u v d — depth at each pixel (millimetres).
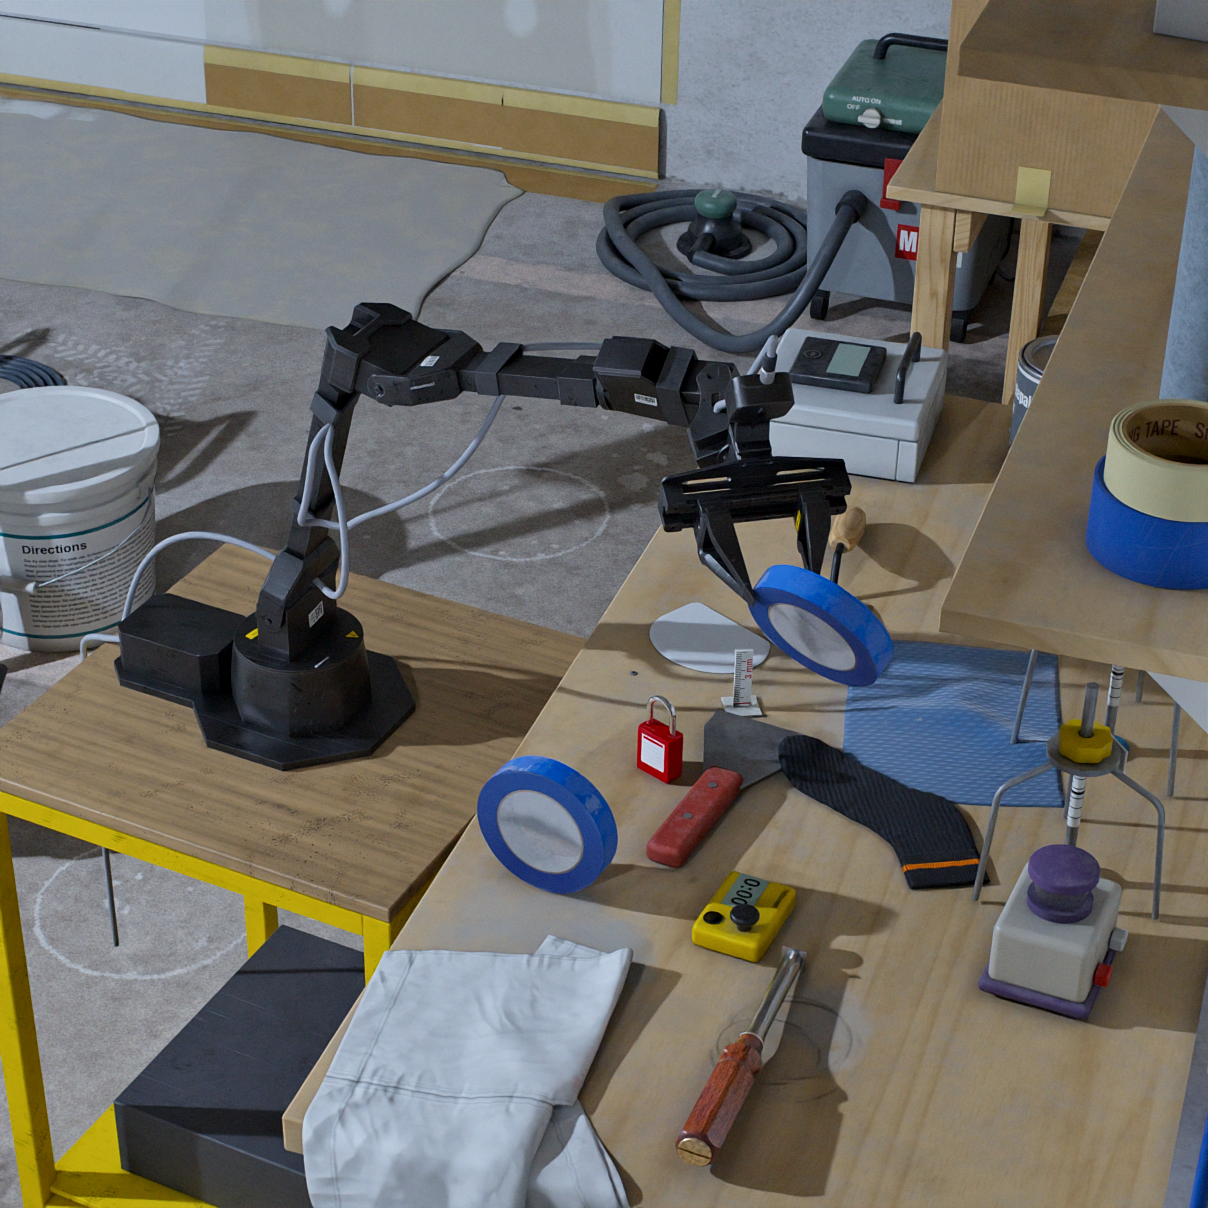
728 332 4832
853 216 4647
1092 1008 2085
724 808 2283
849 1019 2069
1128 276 2017
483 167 5443
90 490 3751
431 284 4962
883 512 2729
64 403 3958
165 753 2507
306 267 5030
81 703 2574
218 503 4283
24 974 2637
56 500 3738
